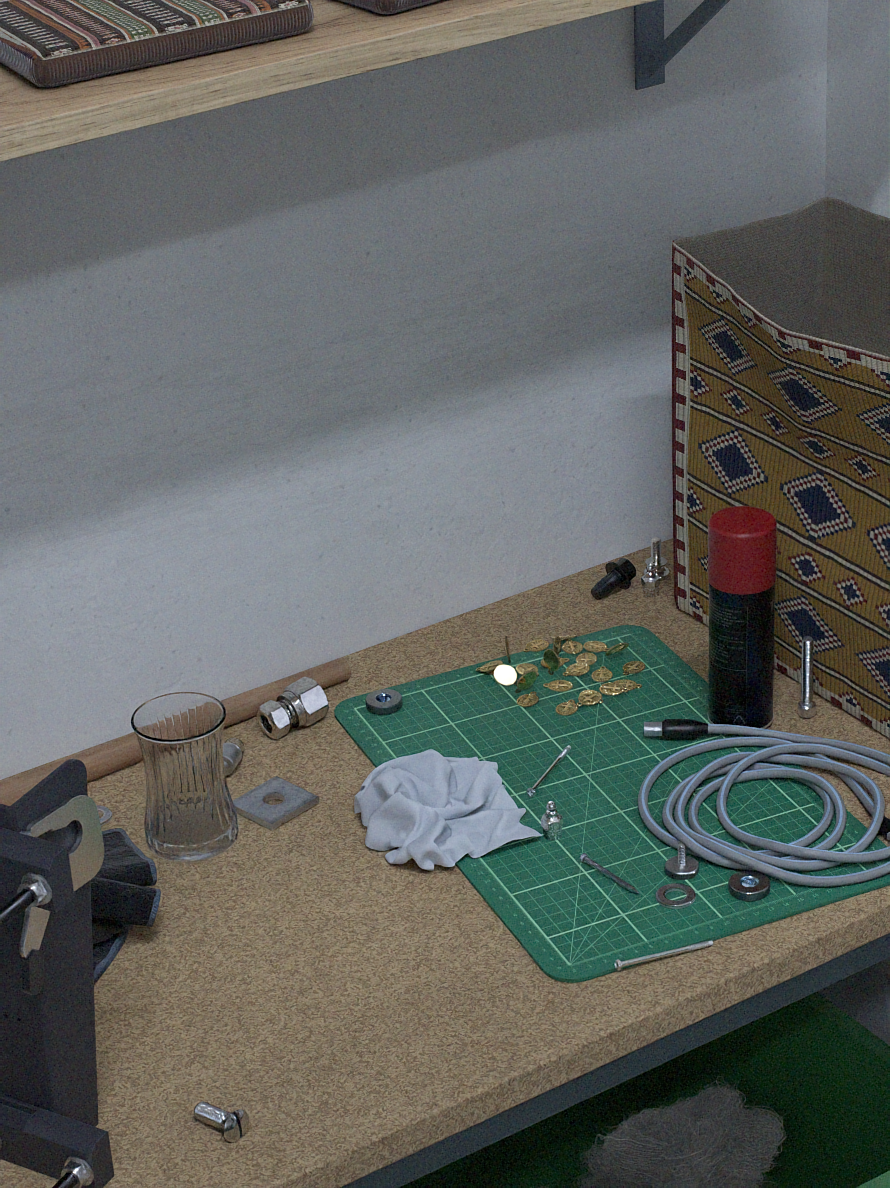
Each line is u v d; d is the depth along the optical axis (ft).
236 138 5.578
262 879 5.455
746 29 6.204
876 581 5.649
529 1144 6.732
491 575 6.410
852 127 6.366
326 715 6.011
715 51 6.179
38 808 4.454
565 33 5.931
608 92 6.056
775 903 5.265
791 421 5.724
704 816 5.549
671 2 6.057
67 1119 4.665
